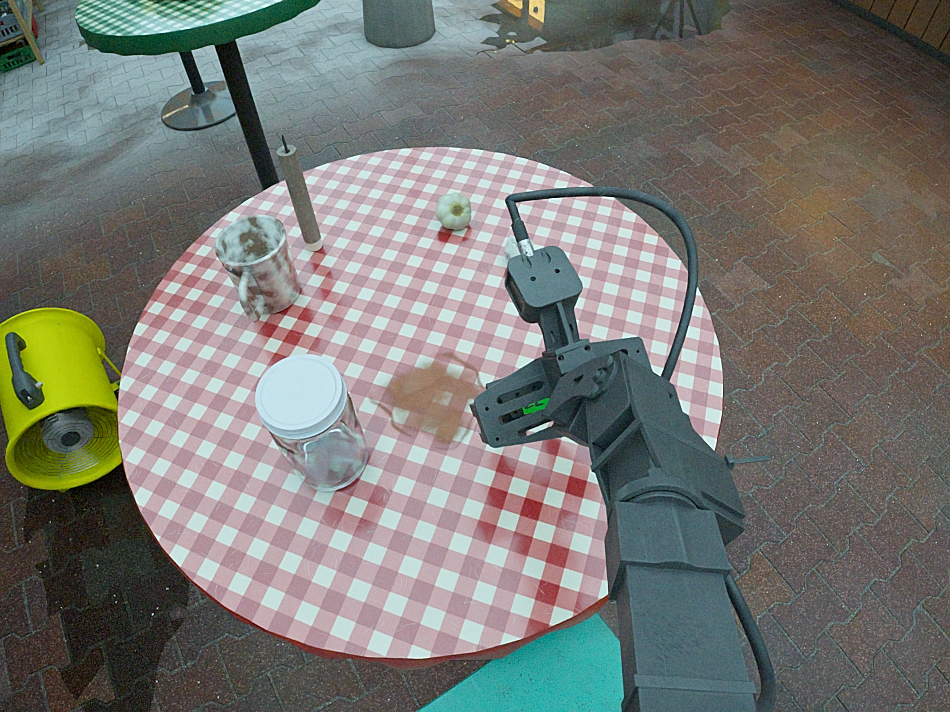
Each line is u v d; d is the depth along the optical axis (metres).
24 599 1.401
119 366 1.879
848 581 1.448
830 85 3.046
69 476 1.519
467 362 0.627
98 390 1.470
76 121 2.835
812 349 1.923
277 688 1.310
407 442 0.570
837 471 1.647
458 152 0.853
